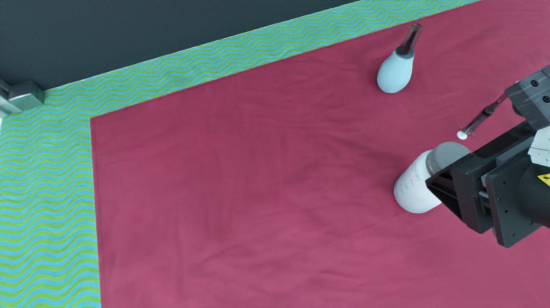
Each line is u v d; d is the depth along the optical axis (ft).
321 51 1.916
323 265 1.293
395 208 1.401
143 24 1.717
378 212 1.396
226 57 1.927
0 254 1.373
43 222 1.440
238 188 1.483
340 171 1.505
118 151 1.615
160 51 1.917
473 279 1.240
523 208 0.733
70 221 1.437
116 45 1.768
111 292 1.274
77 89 1.850
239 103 1.739
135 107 1.757
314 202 1.432
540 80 0.635
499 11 2.039
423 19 2.028
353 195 1.441
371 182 1.469
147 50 1.875
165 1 1.648
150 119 1.710
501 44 1.887
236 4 1.824
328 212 1.406
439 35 1.947
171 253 1.344
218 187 1.490
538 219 0.711
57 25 1.548
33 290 1.292
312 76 1.816
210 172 1.532
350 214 1.397
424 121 1.628
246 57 1.920
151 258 1.336
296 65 1.865
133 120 1.712
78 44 1.677
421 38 1.940
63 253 1.364
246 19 1.945
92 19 1.587
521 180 0.726
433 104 1.681
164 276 1.297
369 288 1.241
